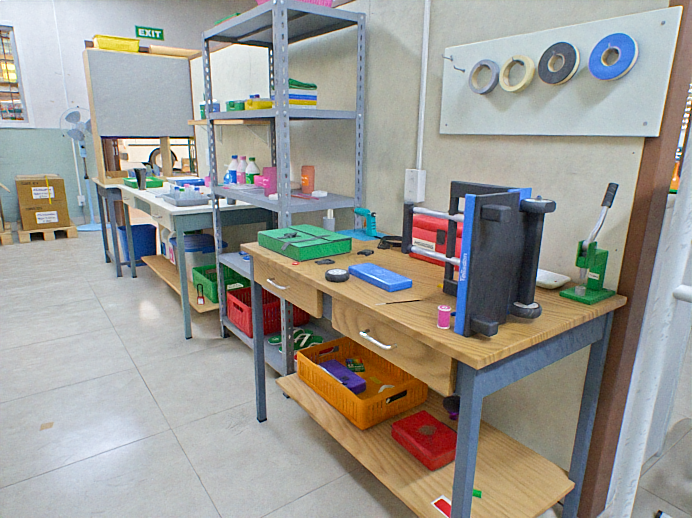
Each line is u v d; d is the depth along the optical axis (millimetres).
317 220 2391
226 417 1891
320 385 1747
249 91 2807
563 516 1387
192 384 2135
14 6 4872
